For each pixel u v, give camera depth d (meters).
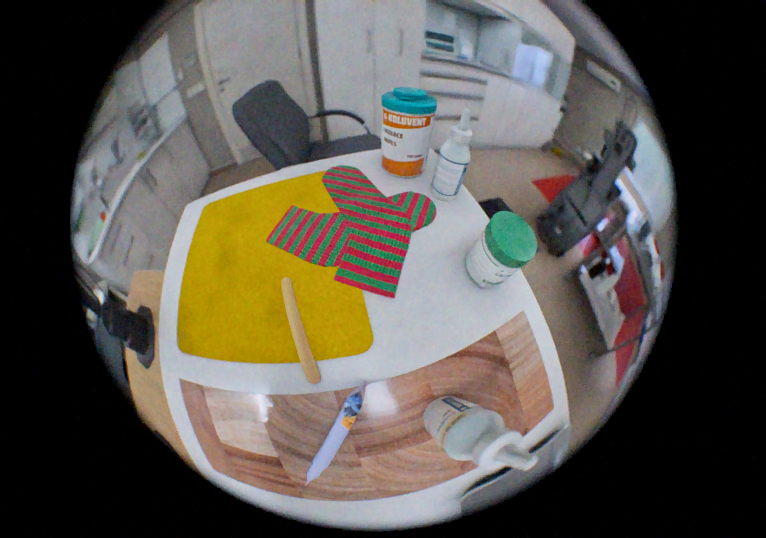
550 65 1.000
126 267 0.395
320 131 1.930
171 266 0.241
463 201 0.338
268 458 0.075
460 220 0.310
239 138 1.634
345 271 0.250
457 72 1.172
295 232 0.290
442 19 1.105
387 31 0.844
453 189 0.313
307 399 0.150
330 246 0.274
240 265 0.255
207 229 0.298
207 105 1.175
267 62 1.151
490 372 0.161
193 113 1.139
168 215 0.951
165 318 0.173
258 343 0.187
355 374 0.176
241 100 0.458
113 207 0.303
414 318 0.218
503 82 1.263
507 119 1.654
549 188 1.614
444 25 1.167
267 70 1.216
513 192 1.531
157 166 0.791
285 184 0.368
